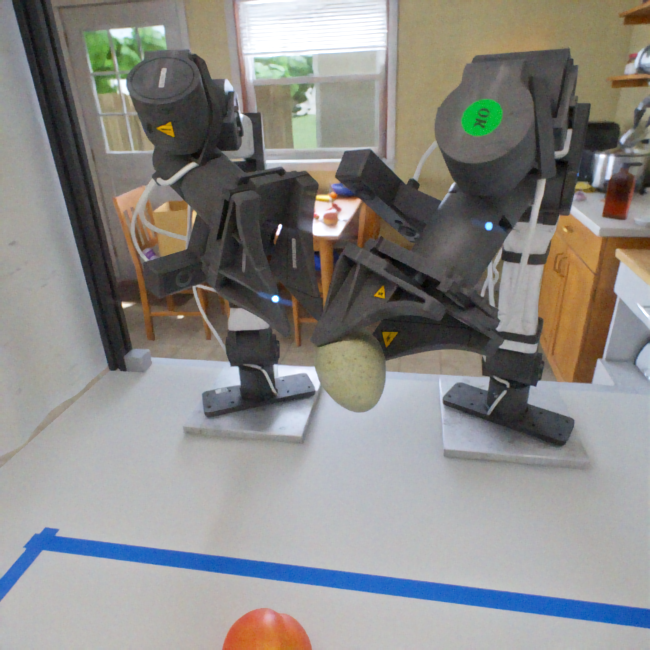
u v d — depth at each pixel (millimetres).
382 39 3155
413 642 489
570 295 2226
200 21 3293
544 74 340
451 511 640
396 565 570
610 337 1890
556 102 341
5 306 776
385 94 3319
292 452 759
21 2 736
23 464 757
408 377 953
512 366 710
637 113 1956
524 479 688
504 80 284
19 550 609
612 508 635
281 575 563
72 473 734
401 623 507
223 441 790
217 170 415
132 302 3764
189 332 3241
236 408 834
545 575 551
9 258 783
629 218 1934
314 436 793
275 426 794
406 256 355
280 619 440
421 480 694
